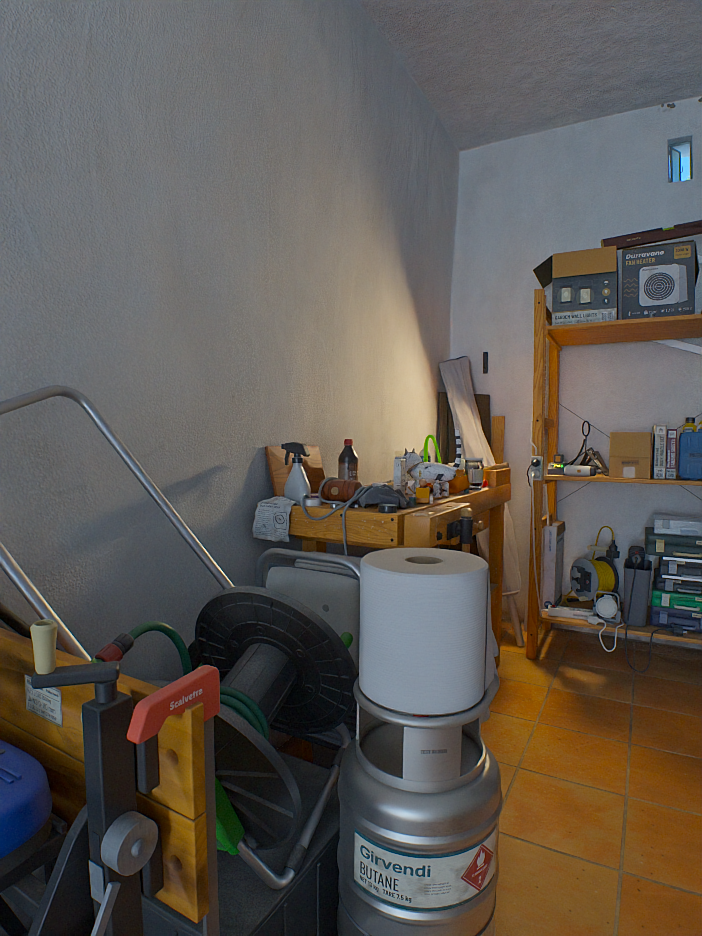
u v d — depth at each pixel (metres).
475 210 3.124
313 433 1.929
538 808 1.460
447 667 0.845
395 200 2.458
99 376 1.158
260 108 1.591
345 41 1.964
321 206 1.928
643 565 2.504
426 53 2.318
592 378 2.838
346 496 1.595
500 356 3.081
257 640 1.073
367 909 0.859
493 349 3.101
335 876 1.029
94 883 0.518
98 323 1.153
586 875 1.211
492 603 2.378
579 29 2.145
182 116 1.334
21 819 0.533
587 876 1.208
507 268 3.044
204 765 0.552
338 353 2.063
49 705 0.661
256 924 0.810
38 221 1.023
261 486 1.668
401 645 0.852
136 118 1.212
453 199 3.109
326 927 1.002
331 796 1.138
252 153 1.578
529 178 2.963
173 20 1.275
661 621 2.331
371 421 2.327
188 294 1.384
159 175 1.282
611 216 2.762
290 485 1.629
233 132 1.498
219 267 1.480
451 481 1.960
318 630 1.007
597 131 2.781
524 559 3.042
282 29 1.642
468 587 0.855
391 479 2.527
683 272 2.235
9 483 0.993
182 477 1.382
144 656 1.286
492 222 3.074
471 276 3.150
